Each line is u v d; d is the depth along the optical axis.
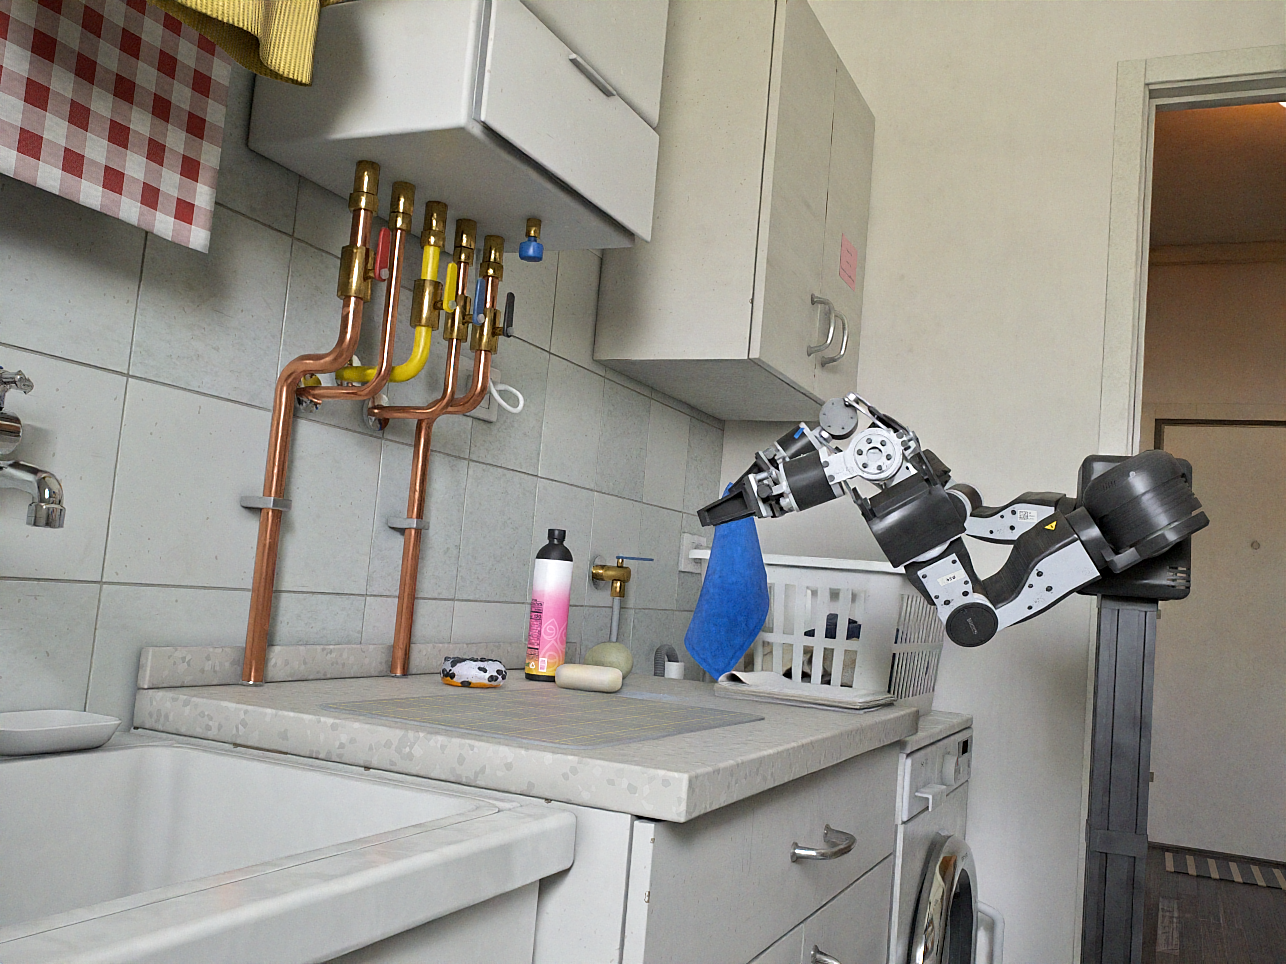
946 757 1.978
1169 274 5.994
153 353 1.153
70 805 0.971
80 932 0.536
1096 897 1.344
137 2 0.999
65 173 0.940
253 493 1.284
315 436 1.372
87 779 0.986
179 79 1.044
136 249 1.129
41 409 1.042
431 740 0.996
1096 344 2.300
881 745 1.495
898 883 1.714
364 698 1.219
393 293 1.307
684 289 1.944
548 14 1.232
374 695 1.256
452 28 1.154
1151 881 4.904
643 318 1.970
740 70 1.950
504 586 1.770
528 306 1.802
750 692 1.583
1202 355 5.885
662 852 0.922
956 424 2.393
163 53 1.026
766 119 1.924
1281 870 5.352
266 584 1.249
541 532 1.866
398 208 1.311
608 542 2.086
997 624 1.278
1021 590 1.272
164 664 1.156
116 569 1.123
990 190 2.422
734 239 1.918
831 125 2.196
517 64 1.178
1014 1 2.449
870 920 1.585
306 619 1.370
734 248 1.916
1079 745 2.226
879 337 2.482
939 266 2.447
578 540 1.982
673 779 0.902
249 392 1.273
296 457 1.344
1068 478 2.291
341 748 1.033
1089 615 2.246
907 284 2.471
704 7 1.993
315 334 1.365
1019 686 2.283
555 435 1.895
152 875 1.036
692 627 1.739
